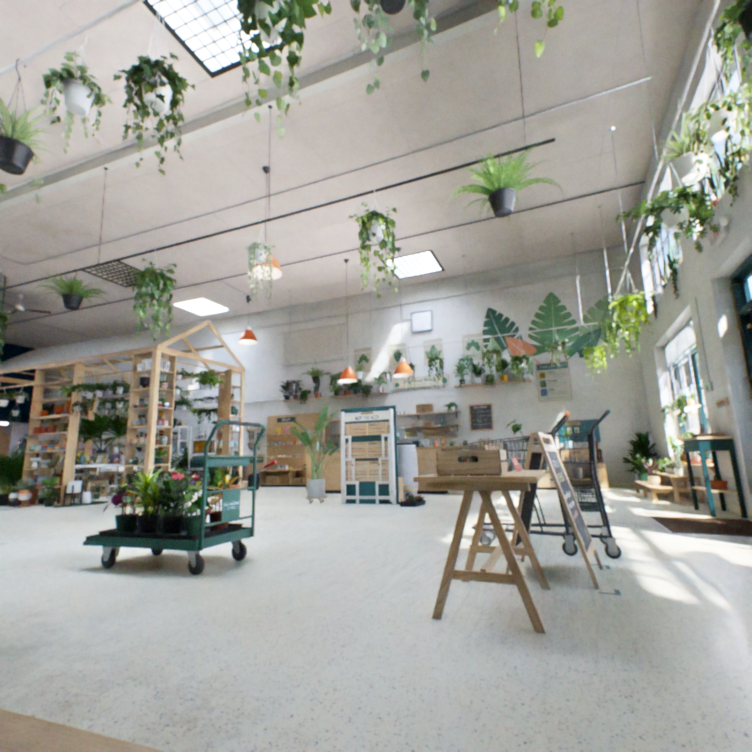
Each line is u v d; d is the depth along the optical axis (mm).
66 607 2288
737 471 4922
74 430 8901
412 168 7259
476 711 1244
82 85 2671
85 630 1955
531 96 5919
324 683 1413
